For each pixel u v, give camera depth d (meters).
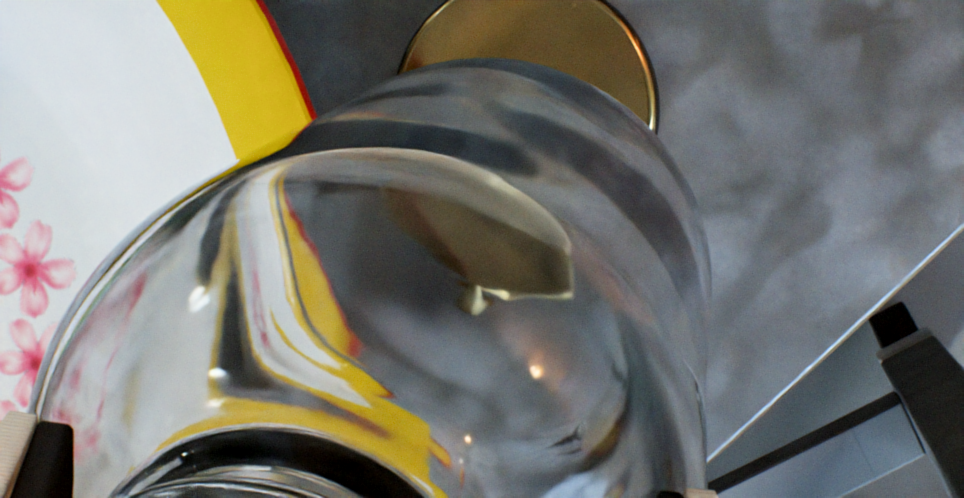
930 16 0.296
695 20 0.301
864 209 0.301
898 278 0.301
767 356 0.305
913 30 0.297
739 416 0.307
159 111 0.280
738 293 0.305
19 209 0.312
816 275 0.303
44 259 0.313
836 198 0.301
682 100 0.303
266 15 0.263
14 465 0.084
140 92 0.282
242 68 0.262
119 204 0.305
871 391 1.099
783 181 0.302
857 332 1.097
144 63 0.276
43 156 0.311
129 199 0.302
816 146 0.301
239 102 0.263
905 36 0.297
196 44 0.264
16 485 0.084
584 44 0.293
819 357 0.304
